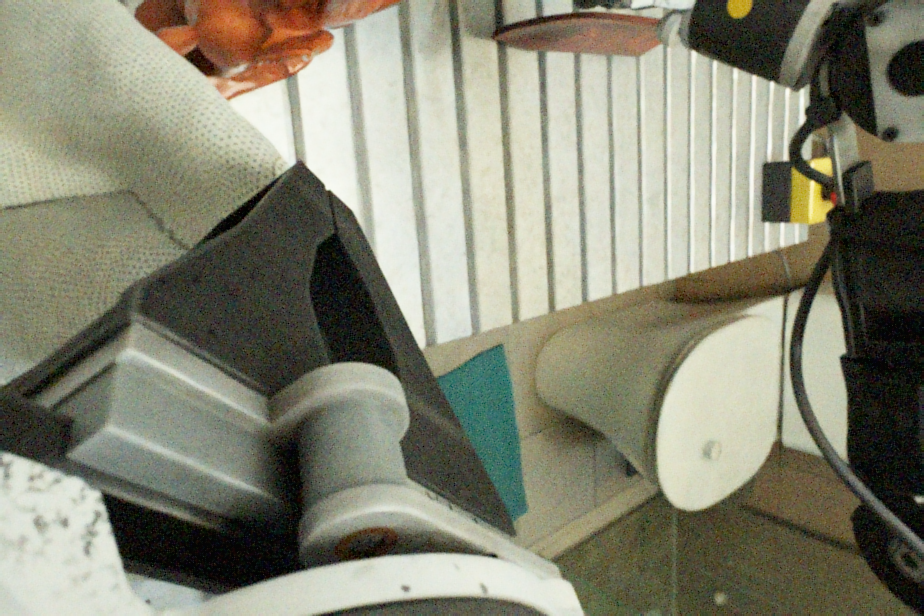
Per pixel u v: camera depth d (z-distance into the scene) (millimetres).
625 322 1542
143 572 72
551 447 1605
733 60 276
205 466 62
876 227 258
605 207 521
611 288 550
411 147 403
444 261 418
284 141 338
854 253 263
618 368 1286
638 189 557
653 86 544
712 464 1213
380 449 69
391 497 64
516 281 467
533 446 1560
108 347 62
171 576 74
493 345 1430
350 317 128
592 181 506
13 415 54
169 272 71
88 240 197
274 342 83
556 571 91
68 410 60
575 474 1683
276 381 78
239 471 66
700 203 615
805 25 243
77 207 246
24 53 219
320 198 136
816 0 240
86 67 197
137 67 185
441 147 406
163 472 61
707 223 628
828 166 672
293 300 95
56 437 56
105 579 52
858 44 239
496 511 117
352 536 64
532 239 469
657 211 569
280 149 337
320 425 71
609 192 533
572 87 478
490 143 432
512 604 63
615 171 525
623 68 515
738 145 649
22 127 241
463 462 117
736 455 1275
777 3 248
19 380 67
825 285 1471
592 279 521
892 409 262
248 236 94
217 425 68
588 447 1706
